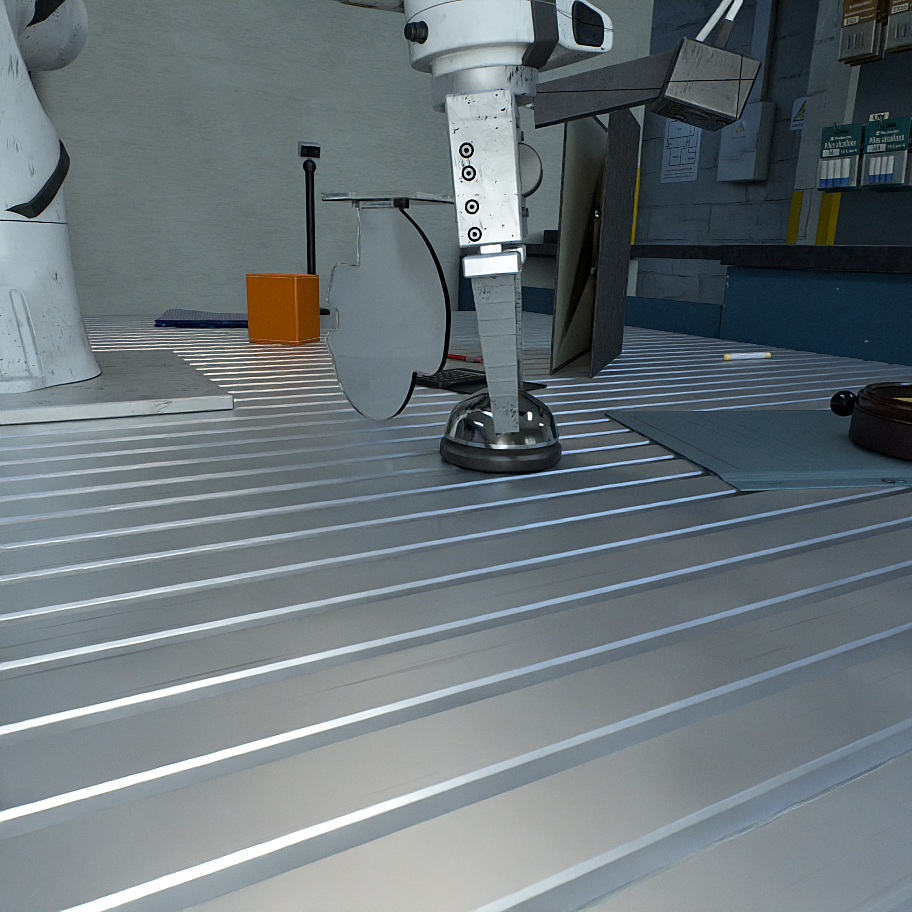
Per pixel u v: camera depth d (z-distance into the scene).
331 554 0.360
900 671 0.271
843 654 0.287
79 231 1.923
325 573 0.338
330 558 0.355
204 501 0.428
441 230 2.412
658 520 0.420
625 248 1.062
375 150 2.246
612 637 0.289
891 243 1.541
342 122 2.180
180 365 0.818
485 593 0.323
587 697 0.249
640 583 0.342
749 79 0.420
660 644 0.297
